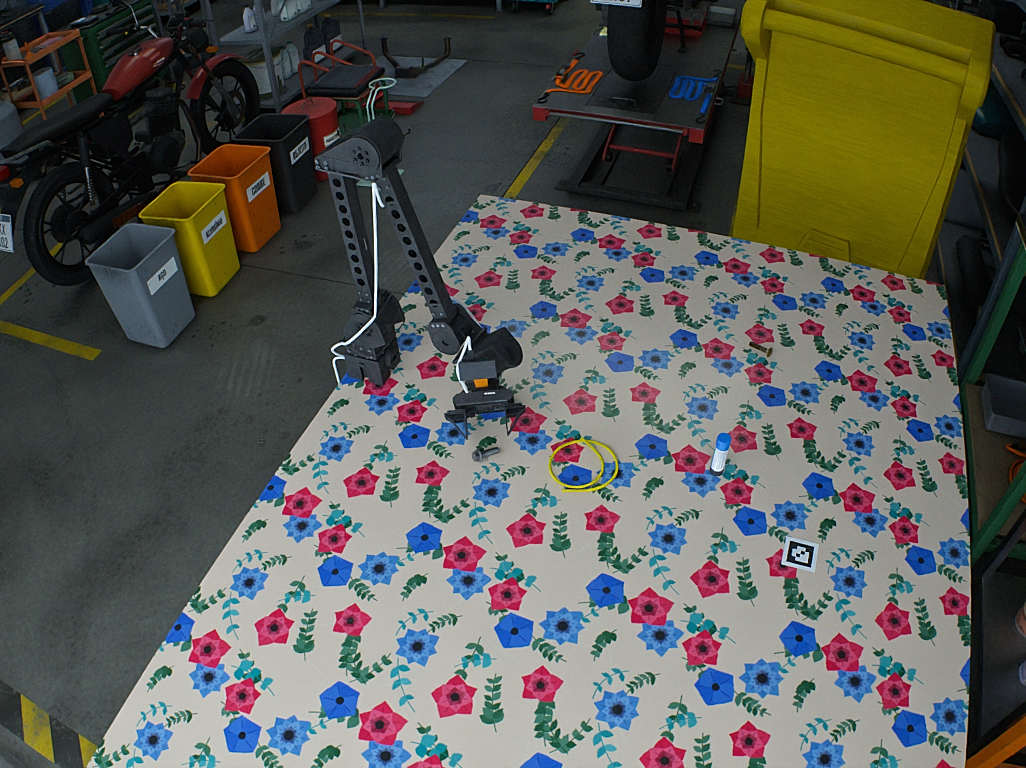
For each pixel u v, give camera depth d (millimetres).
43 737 1788
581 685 1084
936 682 1025
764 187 2677
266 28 4202
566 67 3374
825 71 2239
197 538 2316
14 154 2718
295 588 1221
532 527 1296
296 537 1296
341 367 2870
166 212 3154
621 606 1178
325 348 2954
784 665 1081
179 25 3345
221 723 1044
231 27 6438
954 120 2063
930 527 1238
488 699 1074
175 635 1154
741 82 4487
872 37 1978
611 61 3048
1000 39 2580
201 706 1063
